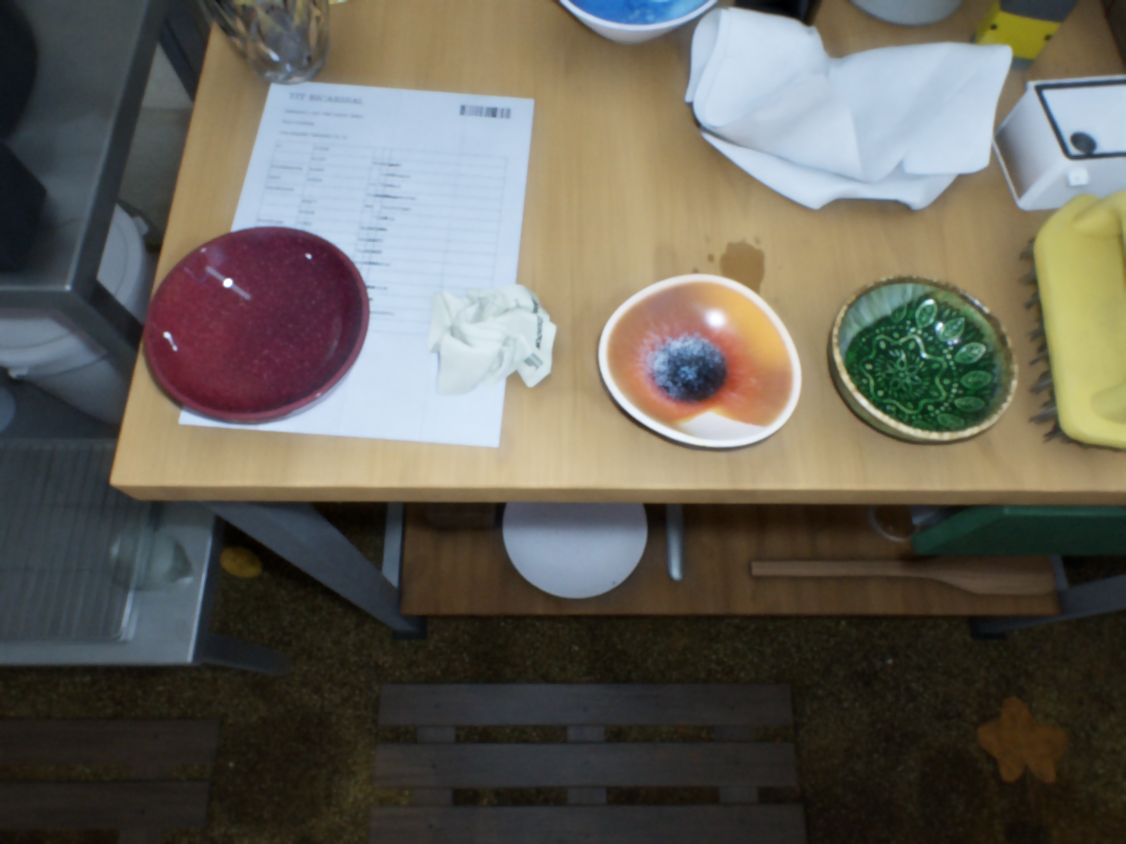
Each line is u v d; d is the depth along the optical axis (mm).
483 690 1173
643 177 490
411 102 507
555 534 1033
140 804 1101
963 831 1120
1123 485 422
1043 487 420
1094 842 1120
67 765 1123
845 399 409
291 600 1214
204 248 422
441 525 1024
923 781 1144
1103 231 430
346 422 421
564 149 497
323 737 1141
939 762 1154
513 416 426
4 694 1150
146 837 1091
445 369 415
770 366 421
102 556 847
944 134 471
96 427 1164
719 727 1168
